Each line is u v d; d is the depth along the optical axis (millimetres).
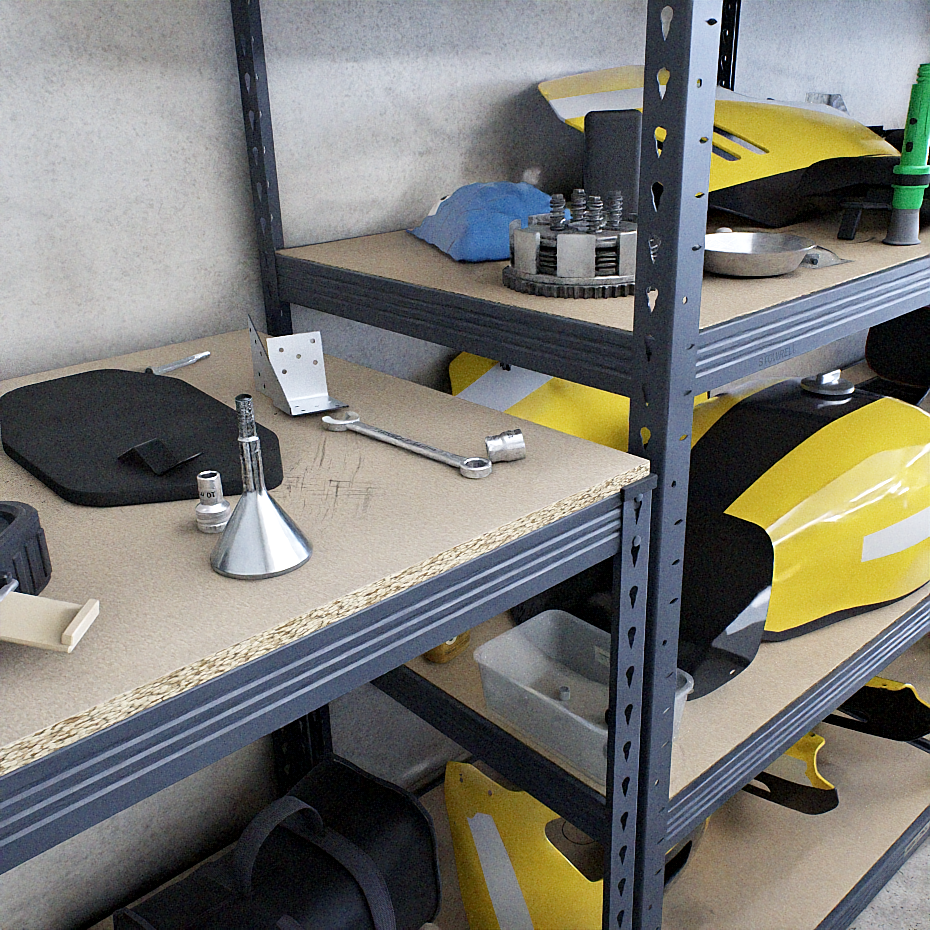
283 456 780
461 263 1057
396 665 620
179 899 1032
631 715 831
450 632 647
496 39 1329
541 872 1242
